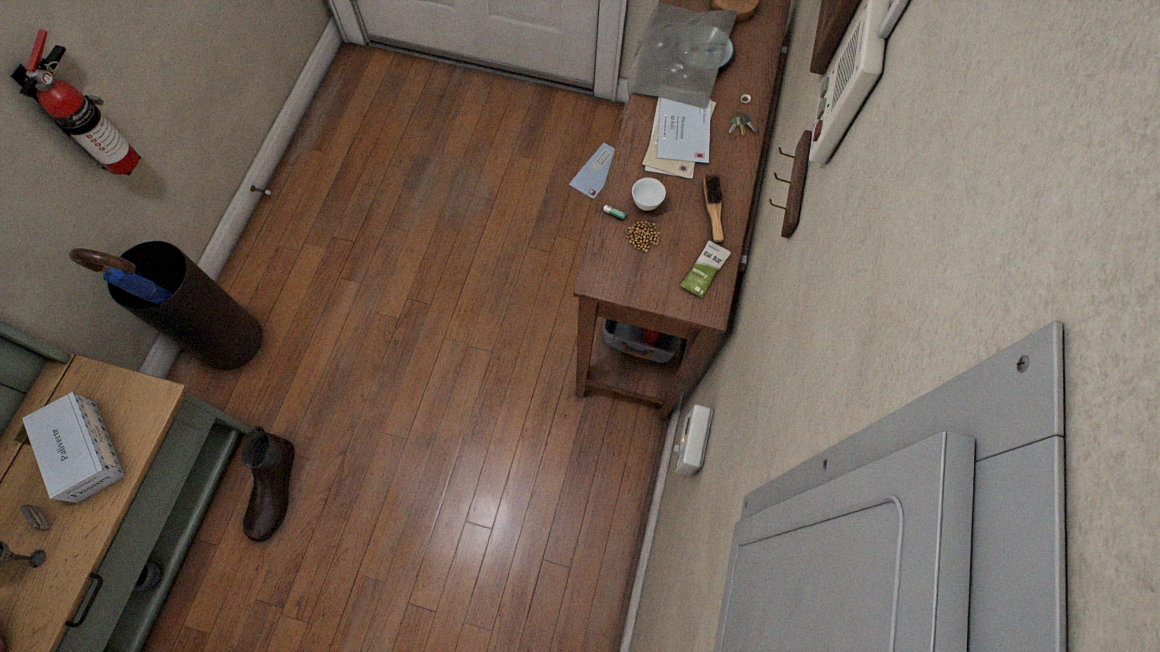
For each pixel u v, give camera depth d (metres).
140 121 1.787
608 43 2.302
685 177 1.465
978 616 0.331
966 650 0.330
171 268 1.895
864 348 0.600
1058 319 0.339
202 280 1.811
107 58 1.639
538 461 2.028
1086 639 0.269
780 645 0.545
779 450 0.795
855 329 0.637
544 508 1.976
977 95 0.500
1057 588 0.283
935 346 0.465
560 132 2.495
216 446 1.967
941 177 0.528
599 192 2.396
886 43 0.782
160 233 1.963
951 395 0.412
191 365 2.138
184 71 1.896
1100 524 0.277
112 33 1.635
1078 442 0.302
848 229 0.743
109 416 1.595
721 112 1.539
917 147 0.596
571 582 1.899
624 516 1.969
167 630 1.845
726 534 0.961
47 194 1.572
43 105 1.455
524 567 1.913
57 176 1.585
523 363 2.148
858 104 0.807
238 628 1.848
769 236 1.235
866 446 0.523
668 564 1.446
